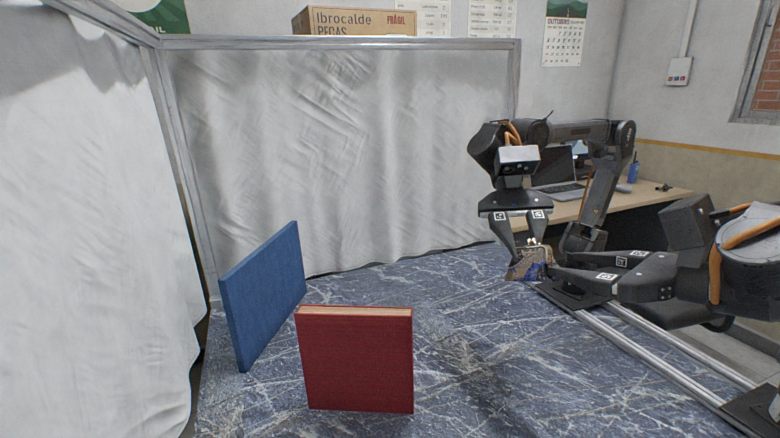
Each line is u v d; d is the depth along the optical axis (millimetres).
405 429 633
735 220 353
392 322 593
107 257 485
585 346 814
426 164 1185
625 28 2249
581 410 656
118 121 617
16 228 322
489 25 1943
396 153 1143
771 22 1668
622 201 1845
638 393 687
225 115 933
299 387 731
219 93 912
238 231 1027
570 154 2135
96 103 503
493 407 670
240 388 733
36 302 331
